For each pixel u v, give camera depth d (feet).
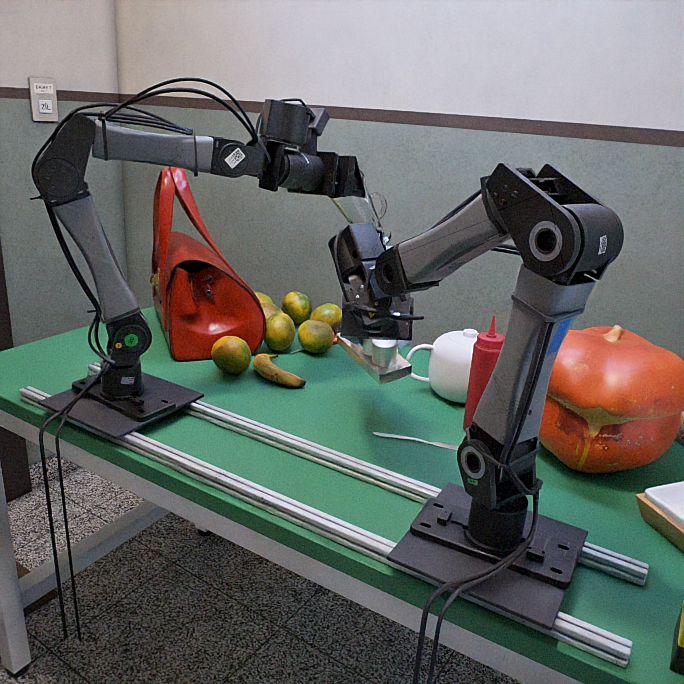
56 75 6.035
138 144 2.950
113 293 3.133
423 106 4.814
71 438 3.275
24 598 4.546
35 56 5.819
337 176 3.514
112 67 6.519
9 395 3.562
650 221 4.142
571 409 2.990
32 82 5.831
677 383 2.866
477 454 2.274
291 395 3.805
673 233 4.084
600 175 4.242
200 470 2.858
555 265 1.881
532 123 4.400
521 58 4.330
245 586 5.742
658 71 3.897
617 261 4.321
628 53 3.963
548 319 1.962
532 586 2.241
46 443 3.481
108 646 5.000
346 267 2.842
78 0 6.031
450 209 4.907
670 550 2.615
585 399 2.901
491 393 2.226
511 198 1.979
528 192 1.923
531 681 2.213
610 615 2.244
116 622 5.239
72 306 6.815
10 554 4.358
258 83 5.613
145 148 2.969
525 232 1.954
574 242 1.816
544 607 2.146
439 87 4.706
